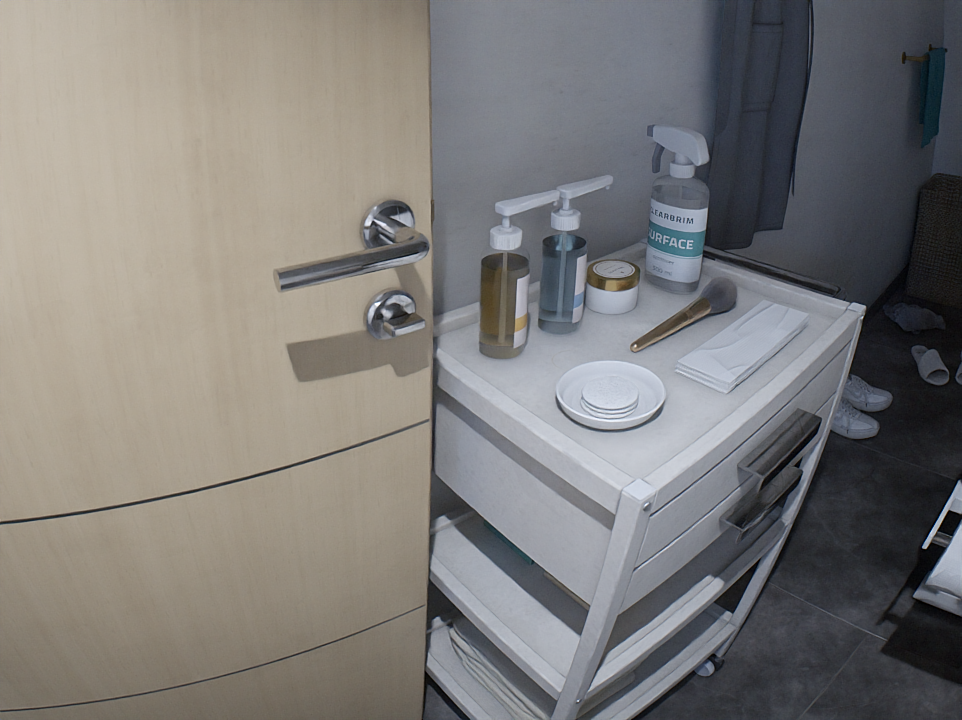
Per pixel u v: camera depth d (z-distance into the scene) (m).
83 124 0.432
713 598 0.554
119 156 0.445
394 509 0.589
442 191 0.810
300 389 0.527
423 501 0.607
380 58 0.542
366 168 0.543
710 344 0.621
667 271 0.793
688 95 1.051
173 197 0.466
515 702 0.598
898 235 1.905
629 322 0.726
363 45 0.534
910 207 1.959
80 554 0.429
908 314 1.708
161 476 0.467
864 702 0.465
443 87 0.799
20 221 0.411
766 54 1.080
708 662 0.689
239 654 0.508
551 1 0.876
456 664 0.719
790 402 0.529
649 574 0.440
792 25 1.137
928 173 2.077
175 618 0.473
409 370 0.581
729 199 1.058
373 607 0.591
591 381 0.579
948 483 0.935
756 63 1.084
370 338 0.557
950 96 2.036
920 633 0.556
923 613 0.602
